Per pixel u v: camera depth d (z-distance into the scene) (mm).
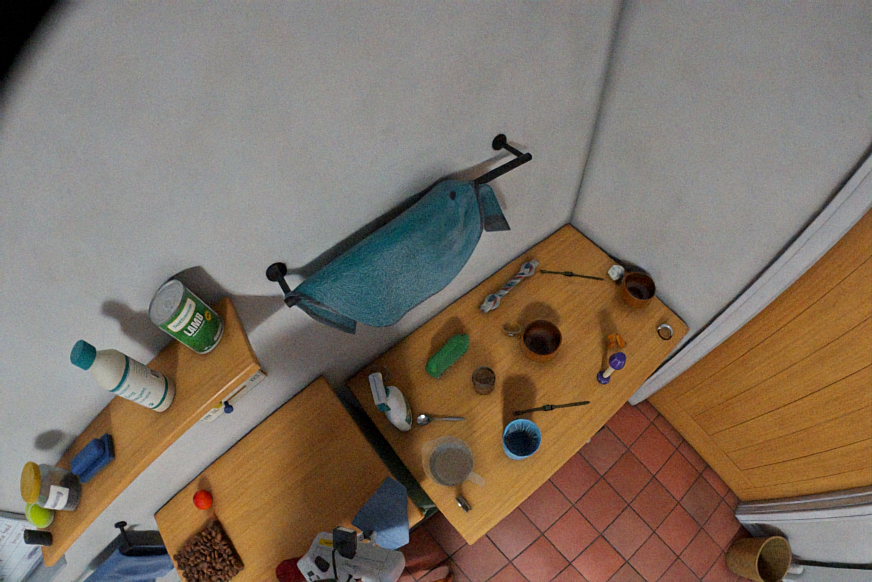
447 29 431
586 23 569
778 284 721
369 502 728
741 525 1452
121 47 170
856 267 560
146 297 402
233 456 803
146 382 382
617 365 881
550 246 1233
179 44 218
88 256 288
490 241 1024
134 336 419
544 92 680
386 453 1053
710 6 432
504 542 1485
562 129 829
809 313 746
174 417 429
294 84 360
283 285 554
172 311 386
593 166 1026
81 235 265
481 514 867
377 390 734
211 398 445
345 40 355
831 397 791
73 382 353
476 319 1109
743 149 609
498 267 1181
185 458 700
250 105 340
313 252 611
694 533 1458
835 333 695
